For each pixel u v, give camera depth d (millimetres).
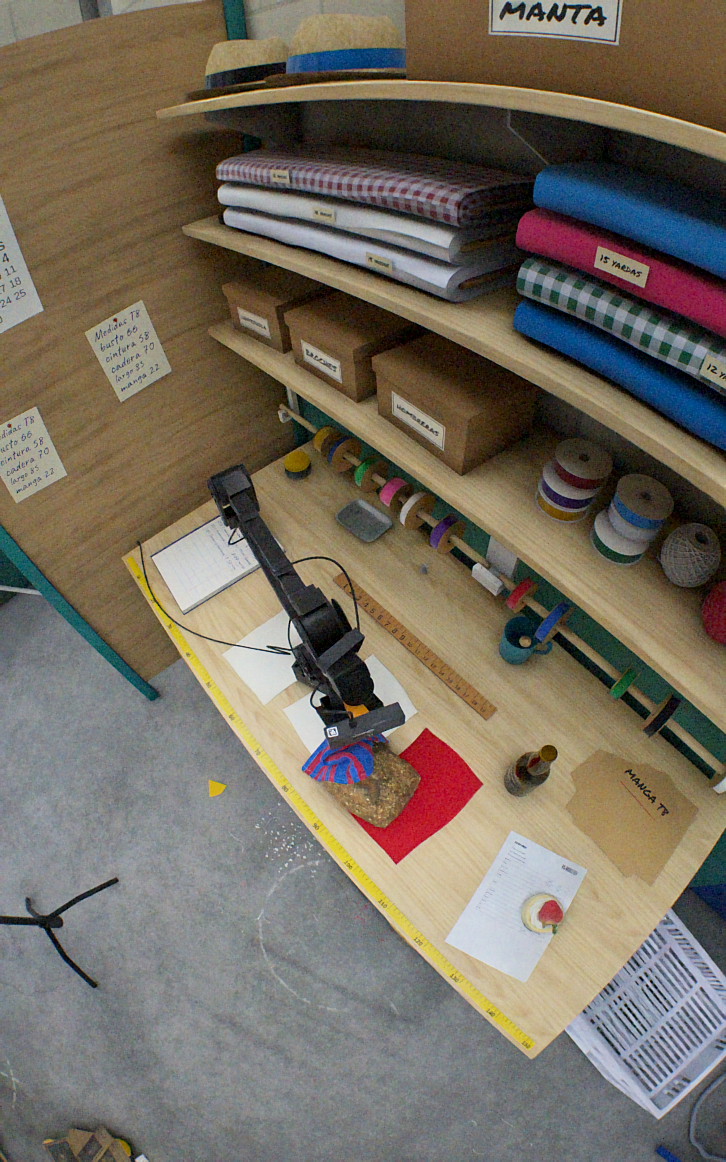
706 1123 799
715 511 625
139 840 1576
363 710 770
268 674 1104
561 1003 671
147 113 677
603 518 649
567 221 371
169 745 1798
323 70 428
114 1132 888
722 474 369
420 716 1035
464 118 533
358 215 544
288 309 898
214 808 1656
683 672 536
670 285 322
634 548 618
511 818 897
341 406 849
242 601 1221
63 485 1118
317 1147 924
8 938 1297
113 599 1466
